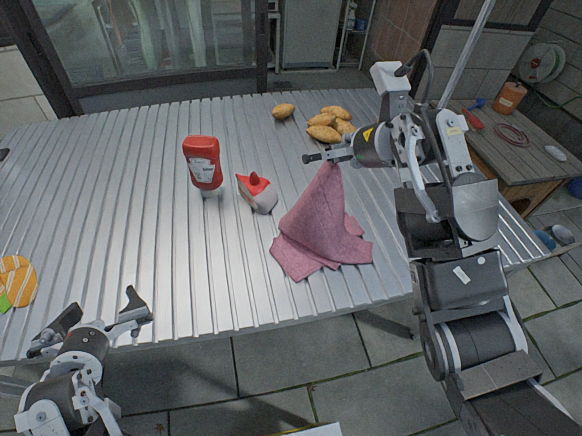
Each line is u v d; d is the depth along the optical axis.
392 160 0.319
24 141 0.877
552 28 2.092
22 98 1.108
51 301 0.536
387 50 2.199
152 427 1.028
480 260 0.235
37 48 1.025
